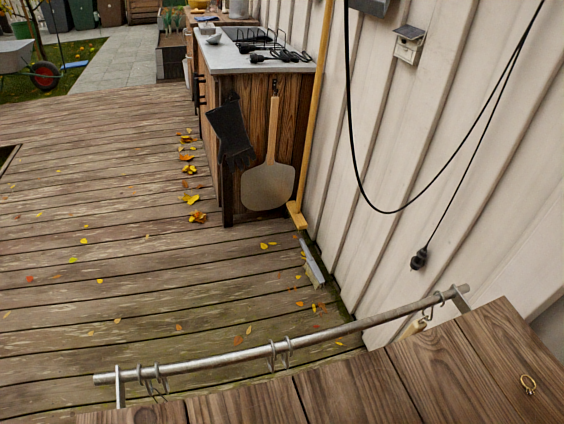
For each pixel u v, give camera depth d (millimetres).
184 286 1435
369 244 1151
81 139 2366
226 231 1730
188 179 2056
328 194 1488
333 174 1410
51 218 1663
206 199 1923
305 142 1393
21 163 2057
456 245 740
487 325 383
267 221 1818
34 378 991
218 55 1317
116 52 4505
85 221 1678
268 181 1601
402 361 344
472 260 714
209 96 1506
